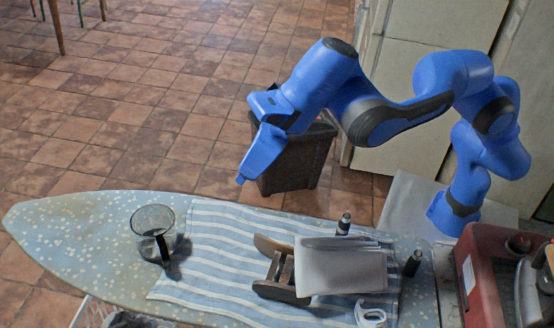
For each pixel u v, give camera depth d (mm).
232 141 2862
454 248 1167
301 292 949
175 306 982
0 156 2530
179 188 2491
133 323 1683
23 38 3639
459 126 1340
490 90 999
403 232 1481
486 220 1565
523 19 1874
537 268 938
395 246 1186
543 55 1958
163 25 4071
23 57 3406
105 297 978
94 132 2785
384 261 1049
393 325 1001
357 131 779
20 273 1960
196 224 1169
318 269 977
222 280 1048
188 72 3464
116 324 1660
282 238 1166
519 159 1227
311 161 2447
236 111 3122
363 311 994
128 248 1088
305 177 2524
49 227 1107
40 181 2410
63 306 1866
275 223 1203
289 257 1055
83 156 2604
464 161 1349
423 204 1595
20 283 1926
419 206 1585
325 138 2333
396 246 1186
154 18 4171
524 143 2265
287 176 2469
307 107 791
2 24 3801
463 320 1011
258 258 1109
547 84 2042
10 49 3478
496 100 981
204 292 1017
